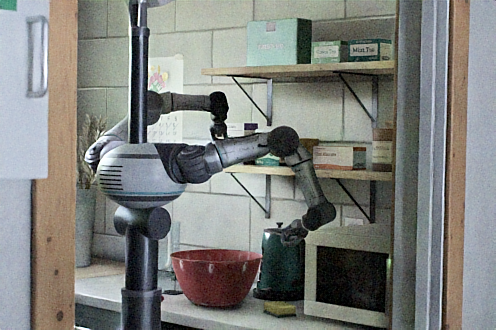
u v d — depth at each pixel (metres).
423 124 2.116
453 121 2.092
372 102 3.136
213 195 3.628
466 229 2.178
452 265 2.111
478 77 2.192
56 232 1.344
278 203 3.416
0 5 1.147
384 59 2.959
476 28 2.177
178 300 3.102
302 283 3.085
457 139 2.107
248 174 3.509
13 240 1.311
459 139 2.113
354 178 2.898
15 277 1.316
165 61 3.784
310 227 2.684
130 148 2.691
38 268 1.325
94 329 3.198
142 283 2.730
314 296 2.802
